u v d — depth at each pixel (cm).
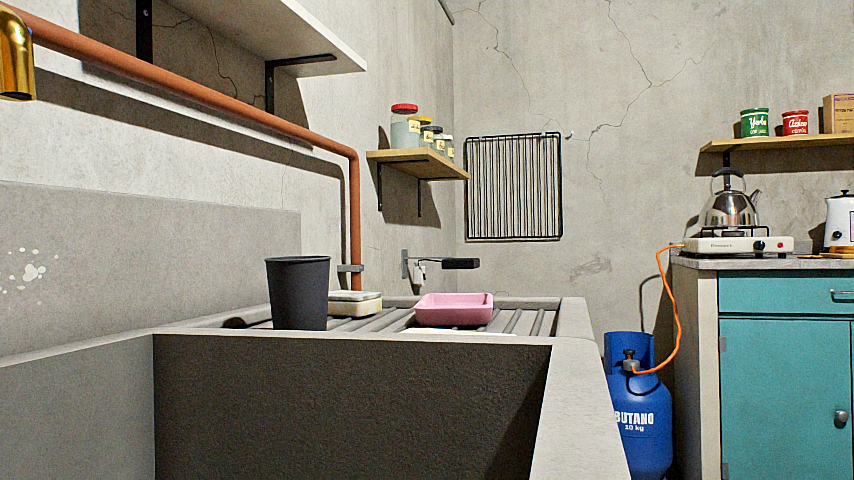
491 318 82.2
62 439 50.8
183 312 73.1
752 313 183.2
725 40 229.9
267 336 58.6
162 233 69.6
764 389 180.9
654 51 236.8
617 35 240.6
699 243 193.9
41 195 53.8
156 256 68.5
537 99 249.1
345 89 132.9
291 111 106.8
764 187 226.1
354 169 125.6
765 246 188.5
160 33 72.7
